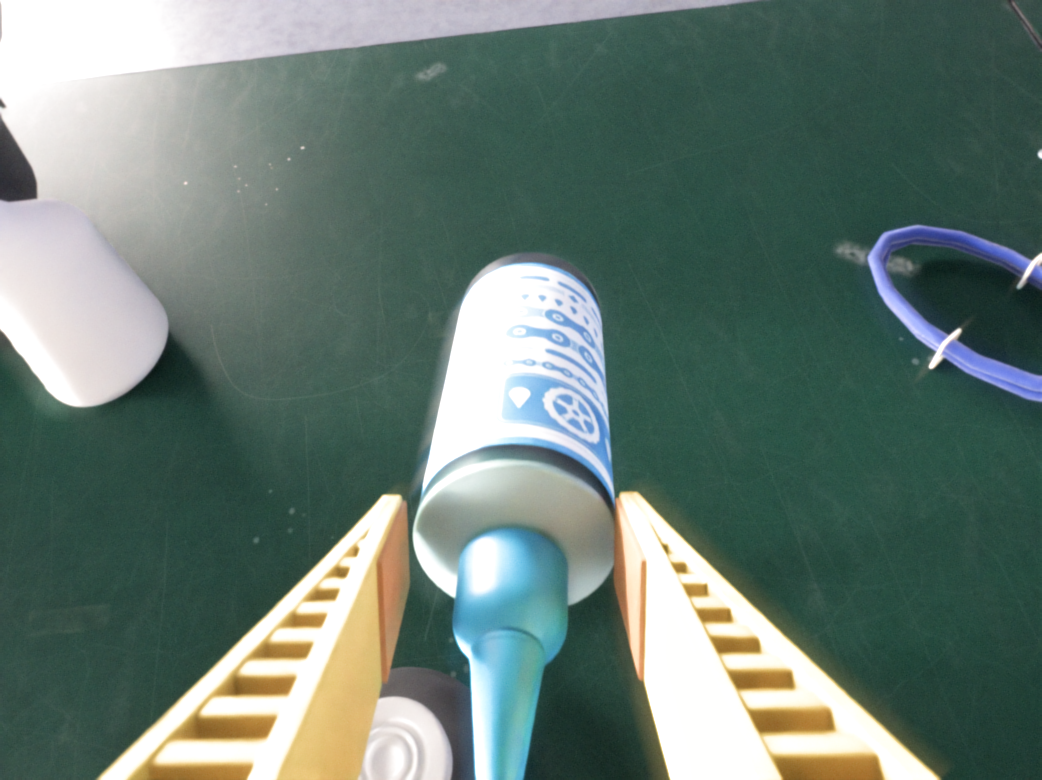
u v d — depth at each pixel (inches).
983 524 19.85
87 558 21.39
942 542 19.69
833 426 21.64
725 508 20.64
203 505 21.96
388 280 25.77
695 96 29.30
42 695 19.53
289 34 88.47
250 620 20.10
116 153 30.32
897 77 28.93
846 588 19.29
